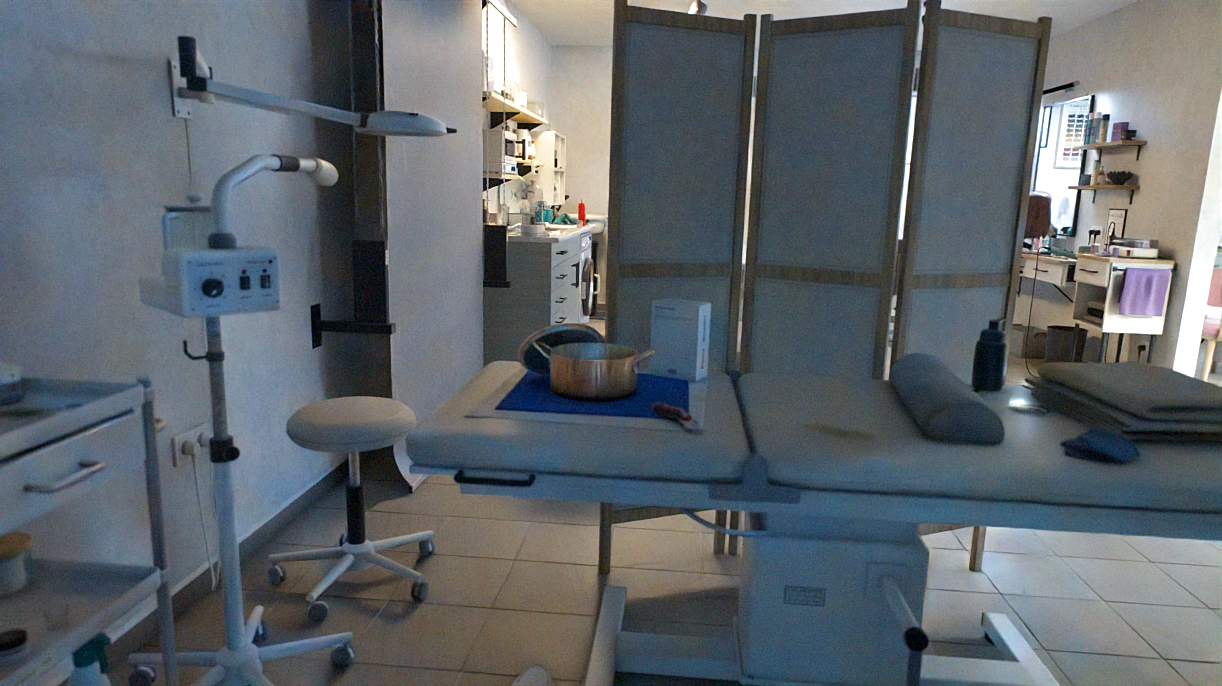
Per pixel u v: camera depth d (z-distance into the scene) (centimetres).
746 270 241.1
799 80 224.7
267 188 249.9
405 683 187.1
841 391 192.5
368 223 331.1
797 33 223.0
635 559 253.6
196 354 217.1
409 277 309.0
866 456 145.4
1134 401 158.6
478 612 219.2
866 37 213.1
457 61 359.5
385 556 250.8
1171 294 468.2
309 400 285.2
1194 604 235.3
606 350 189.9
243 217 237.1
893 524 170.5
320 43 281.0
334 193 297.7
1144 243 472.5
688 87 224.3
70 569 138.5
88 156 174.7
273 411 260.1
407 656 197.7
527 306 453.7
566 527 276.2
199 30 211.9
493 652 200.5
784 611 174.5
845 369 229.7
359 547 230.9
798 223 231.0
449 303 364.0
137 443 128.3
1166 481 139.6
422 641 204.4
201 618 212.1
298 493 279.0
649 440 150.1
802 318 234.6
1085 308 508.0
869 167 217.7
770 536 172.7
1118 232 526.2
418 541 261.9
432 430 152.8
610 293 225.9
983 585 243.2
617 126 217.2
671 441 149.8
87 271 175.9
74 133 170.4
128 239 188.5
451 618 215.7
